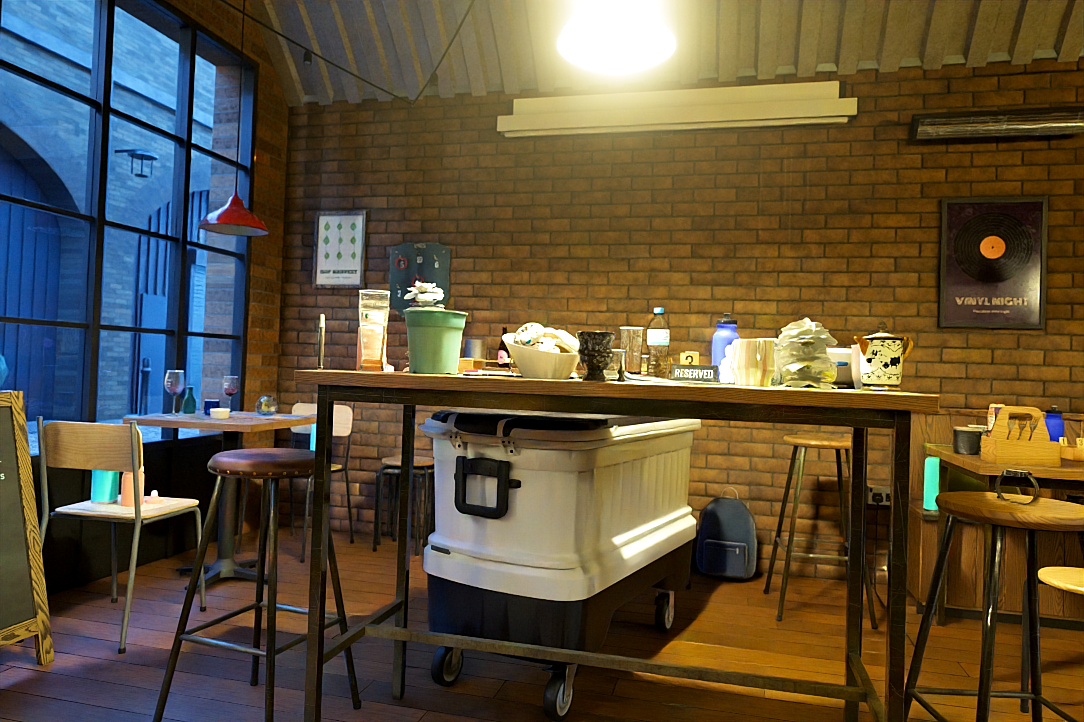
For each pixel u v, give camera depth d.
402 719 2.104
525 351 1.651
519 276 4.168
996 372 3.572
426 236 4.312
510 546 2.123
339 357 4.431
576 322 4.081
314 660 1.751
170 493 3.688
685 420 2.791
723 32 3.768
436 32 4.064
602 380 1.604
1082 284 3.494
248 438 4.273
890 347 1.481
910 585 3.351
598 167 4.075
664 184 3.985
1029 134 3.475
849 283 3.745
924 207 3.670
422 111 4.340
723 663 2.596
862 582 1.980
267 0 4.144
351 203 4.435
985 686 1.497
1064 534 3.079
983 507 1.568
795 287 3.808
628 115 3.957
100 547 3.301
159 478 3.634
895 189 3.705
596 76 4.078
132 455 2.546
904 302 3.684
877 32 3.652
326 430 1.761
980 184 3.612
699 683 2.421
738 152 3.895
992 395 3.578
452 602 2.230
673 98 3.927
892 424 1.460
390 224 4.369
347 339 4.416
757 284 3.853
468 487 2.194
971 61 3.620
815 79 3.812
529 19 3.916
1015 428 2.583
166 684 1.942
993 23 3.497
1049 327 3.523
